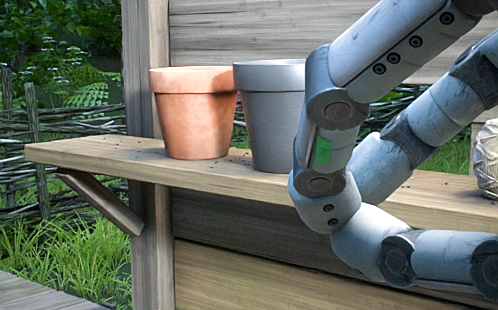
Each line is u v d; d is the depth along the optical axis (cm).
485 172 70.0
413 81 89.5
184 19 113.6
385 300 94.5
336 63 24.6
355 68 24.1
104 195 113.3
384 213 29.5
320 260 100.4
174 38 115.4
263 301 108.0
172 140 96.8
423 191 75.4
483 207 68.4
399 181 32.3
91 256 508.1
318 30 97.8
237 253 110.7
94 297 457.1
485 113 322.0
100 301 442.9
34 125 521.0
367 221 29.2
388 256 28.3
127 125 119.8
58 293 186.1
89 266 490.0
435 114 31.1
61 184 679.7
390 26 23.2
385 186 32.2
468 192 74.4
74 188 112.2
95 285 478.3
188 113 94.8
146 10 114.3
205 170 89.3
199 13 111.5
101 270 488.4
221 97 95.1
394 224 28.9
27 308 176.7
